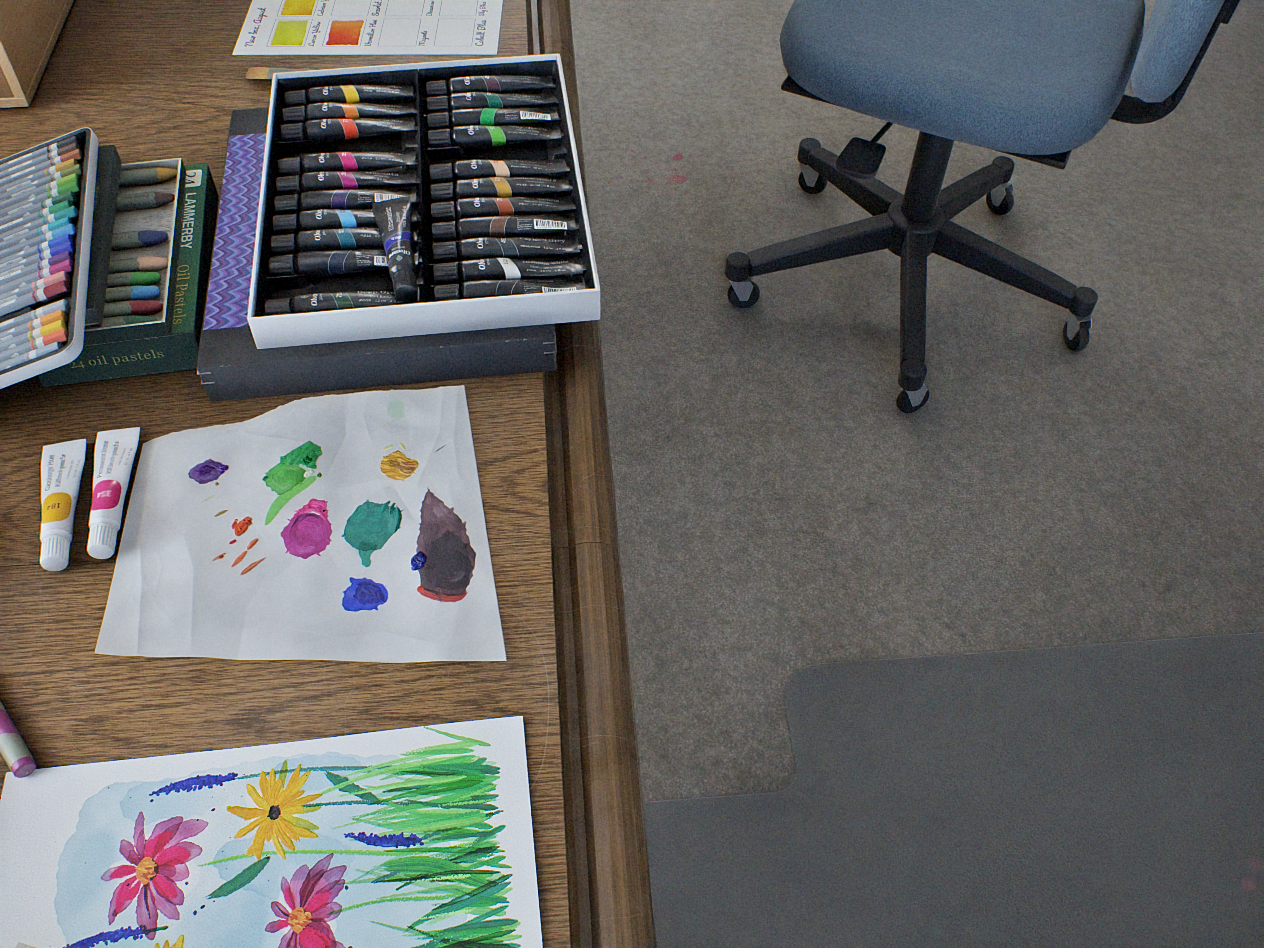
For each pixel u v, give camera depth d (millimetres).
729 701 1390
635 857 517
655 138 2073
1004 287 1844
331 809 514
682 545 1529
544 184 721
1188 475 1612
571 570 611
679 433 1648
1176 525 1558
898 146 2068
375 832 508
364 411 659
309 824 510
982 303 1820
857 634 1449
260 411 661
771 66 2219
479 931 483
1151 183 2015
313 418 657
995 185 1875
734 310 1803
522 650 568
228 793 519
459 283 670
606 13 2329
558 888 496
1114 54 1391
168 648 564
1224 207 1978
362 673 559
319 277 685
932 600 1481
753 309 1805
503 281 664
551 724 544
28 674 556
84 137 715
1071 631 1455
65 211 667
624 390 1697
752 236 1911
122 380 675
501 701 551
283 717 544
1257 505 1581
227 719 543
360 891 493
